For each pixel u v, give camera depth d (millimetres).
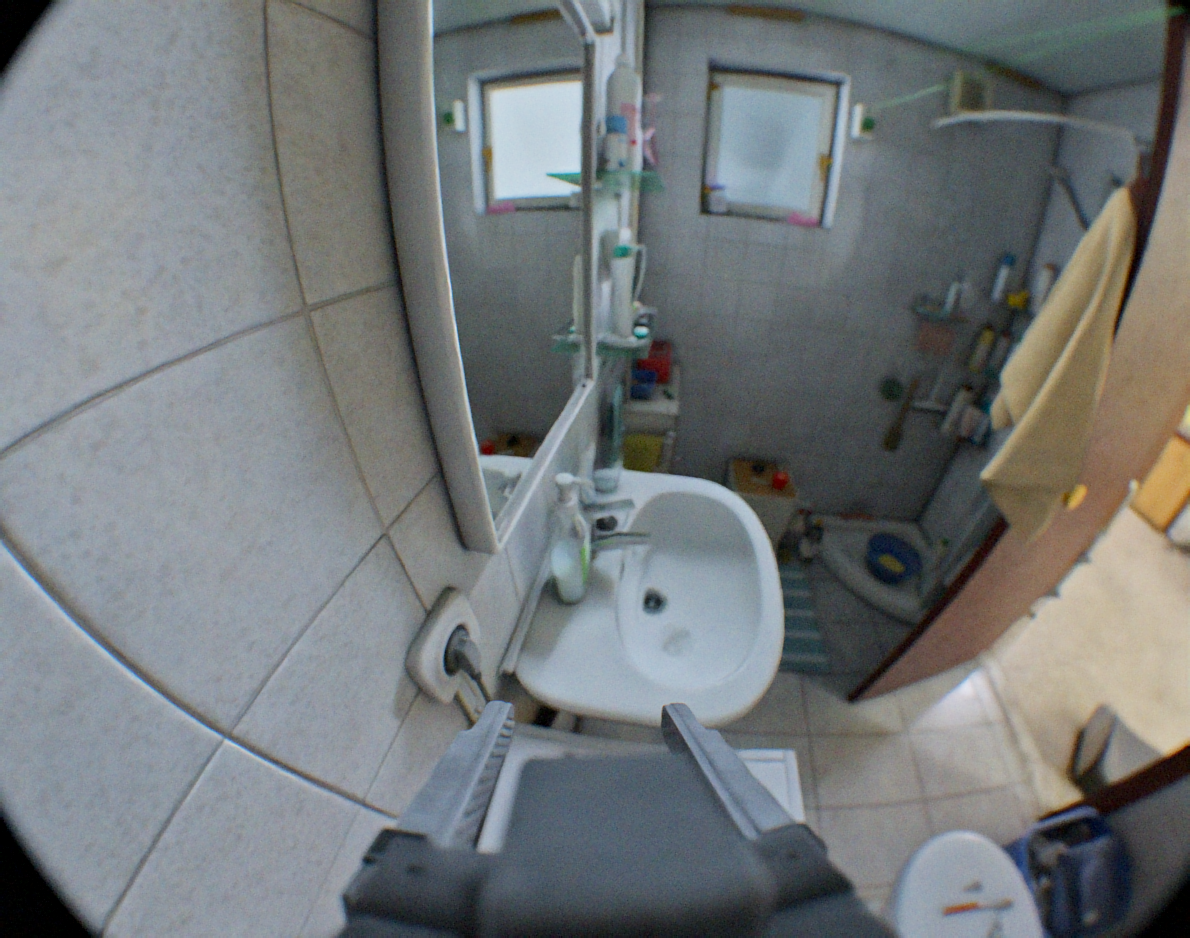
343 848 164
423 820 63
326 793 162
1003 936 259
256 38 83
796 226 1252
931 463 1646
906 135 984
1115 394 466
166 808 71
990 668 1145
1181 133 191
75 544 63
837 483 1806
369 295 197
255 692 131
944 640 937
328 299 169
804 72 984
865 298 1335
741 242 1324
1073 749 767
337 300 176
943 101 879
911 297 1286
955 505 1539
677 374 1514
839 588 1600
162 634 91
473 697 380
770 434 1732
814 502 1892
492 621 429
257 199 114
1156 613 1114
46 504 54
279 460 151
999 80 767
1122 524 1779
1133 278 340
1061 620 1259
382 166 180
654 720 412
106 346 71
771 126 1150
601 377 976
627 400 1259
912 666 1012
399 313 227
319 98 125
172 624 95
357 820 183
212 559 116
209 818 88
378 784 211
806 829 61
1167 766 323
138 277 77
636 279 1471
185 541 105
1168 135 206
